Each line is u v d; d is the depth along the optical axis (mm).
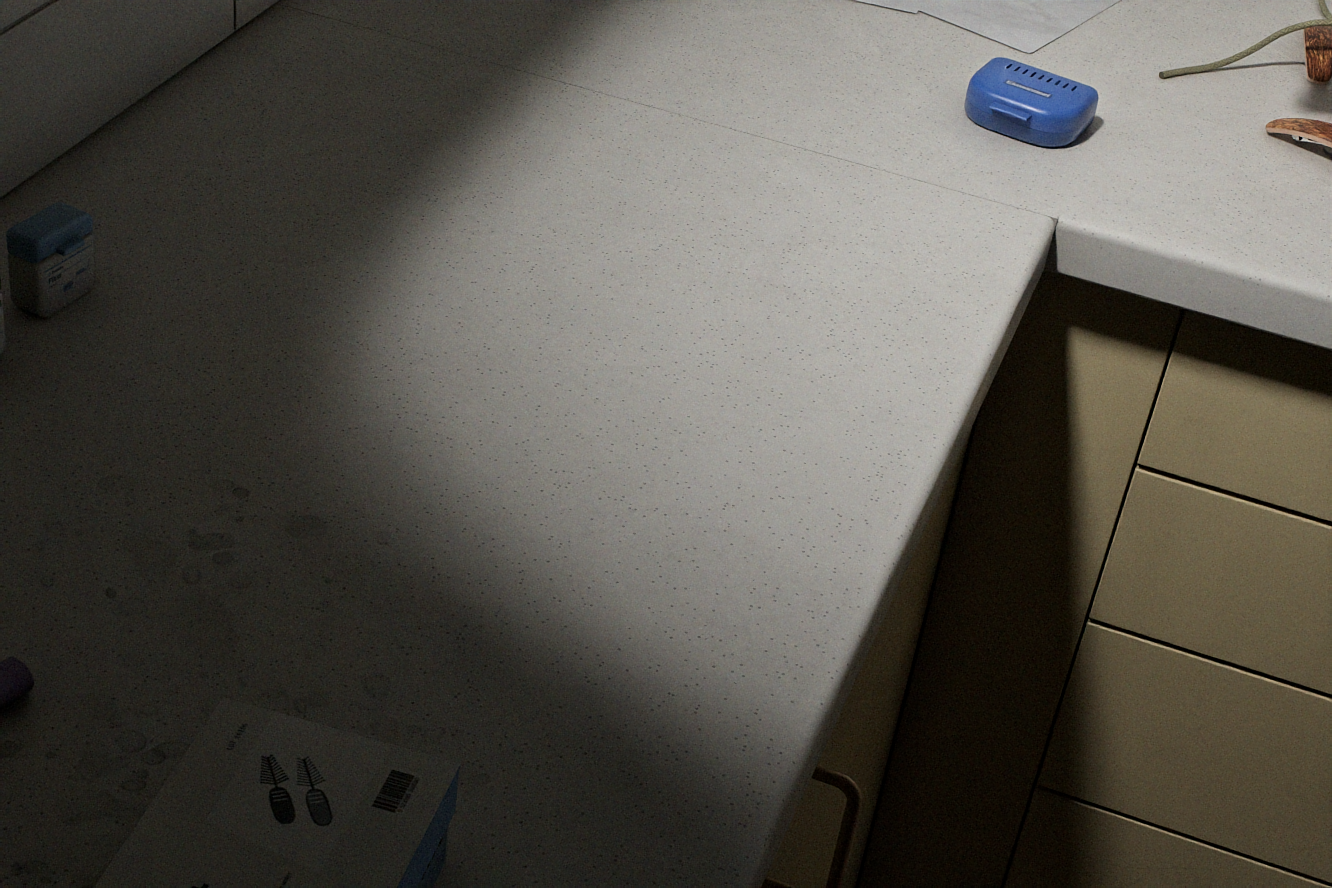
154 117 1299
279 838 759
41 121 1212
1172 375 1385
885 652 1338
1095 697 1547
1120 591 1490
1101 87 1499
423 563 982
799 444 1097
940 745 1625
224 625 931
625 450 1074
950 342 1196
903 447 1106
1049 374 1419
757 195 1310
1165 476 1430
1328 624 1444
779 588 998
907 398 1144
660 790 881
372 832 767
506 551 997
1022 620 1535
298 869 748
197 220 1207
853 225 1293
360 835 765
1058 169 1387
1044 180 1372
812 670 954
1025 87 1418
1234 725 1517
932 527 1404
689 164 1332
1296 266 1318
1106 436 1429
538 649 943
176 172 1248
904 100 1444
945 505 1448
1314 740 1499
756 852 861
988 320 1221
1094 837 1618
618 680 933
